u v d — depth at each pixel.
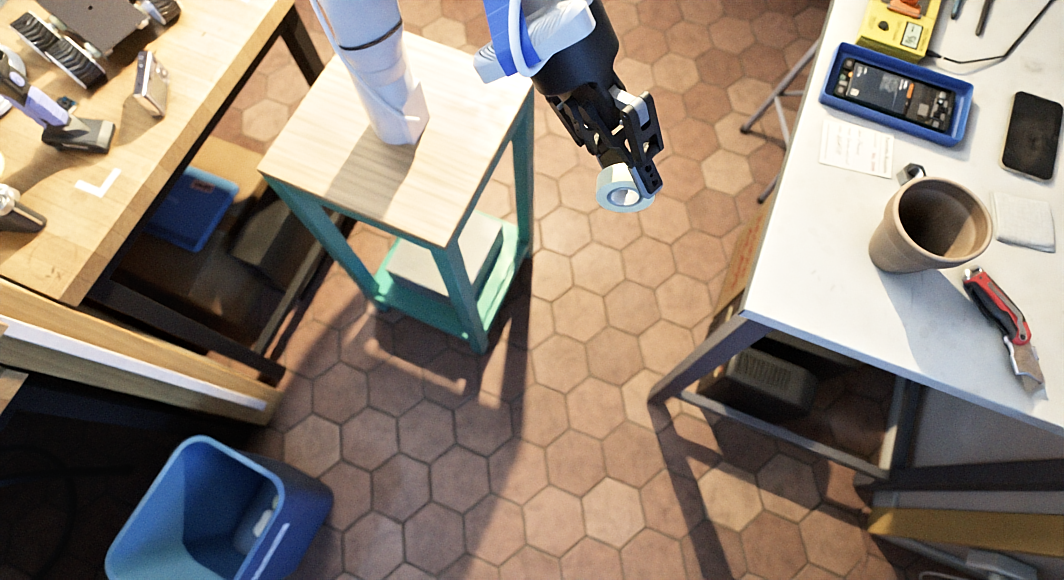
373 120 0.893
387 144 0.941
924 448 1.355
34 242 0.847
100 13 0.926
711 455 1.502
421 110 0.915
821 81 0.837
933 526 1.208
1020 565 1.103
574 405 1.550
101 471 1.403
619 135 0.461
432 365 1.591
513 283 1.672
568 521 1.450
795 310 0.717
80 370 0.897
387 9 0.705
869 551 1.422
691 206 1.754
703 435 1.520
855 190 0.775
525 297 1.658
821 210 0.765
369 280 1.433
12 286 0.749
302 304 1.656
